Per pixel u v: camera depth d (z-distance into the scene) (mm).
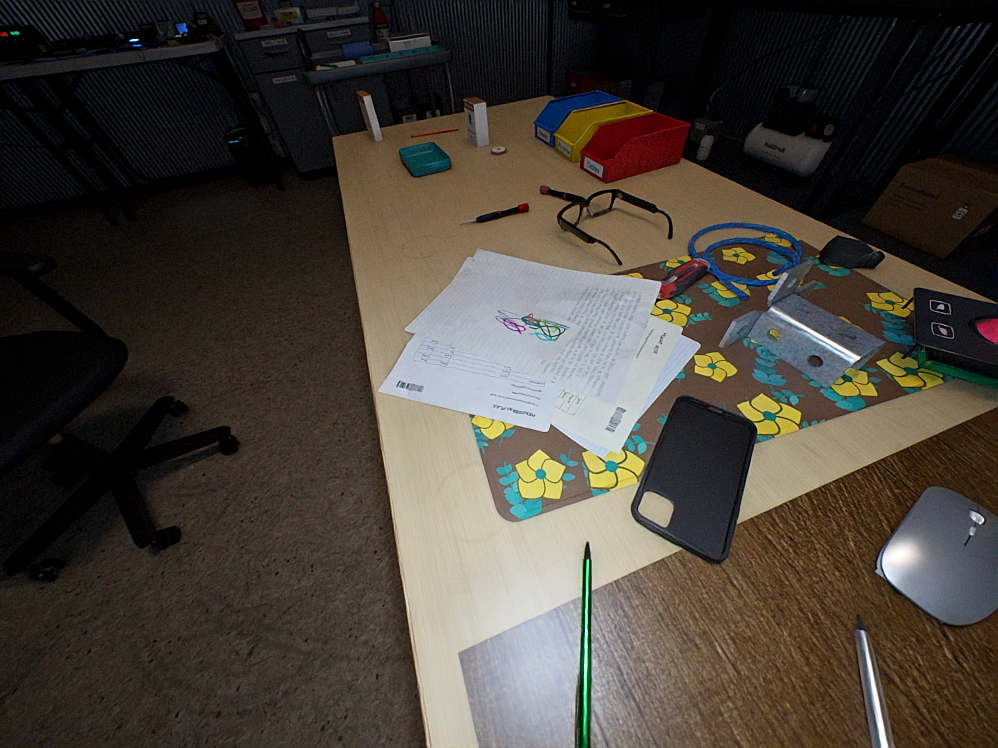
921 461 322
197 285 2028
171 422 1389
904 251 1456
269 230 2414
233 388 1482
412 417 397
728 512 304
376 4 2647
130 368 1612
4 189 2747
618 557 291
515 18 3057
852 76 1845
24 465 1312
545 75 3423
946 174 1359
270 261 2142
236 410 1403
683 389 391
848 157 1452
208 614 951
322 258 2118
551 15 3036
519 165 853
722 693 234
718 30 2270
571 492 326
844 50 1842
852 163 1448
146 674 879
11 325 1906
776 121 1888
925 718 221
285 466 1223
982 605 239
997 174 1327
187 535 1094
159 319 1841
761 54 2194
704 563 282
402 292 554
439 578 291
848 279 488
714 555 276
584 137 802
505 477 341
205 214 2668
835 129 1660
